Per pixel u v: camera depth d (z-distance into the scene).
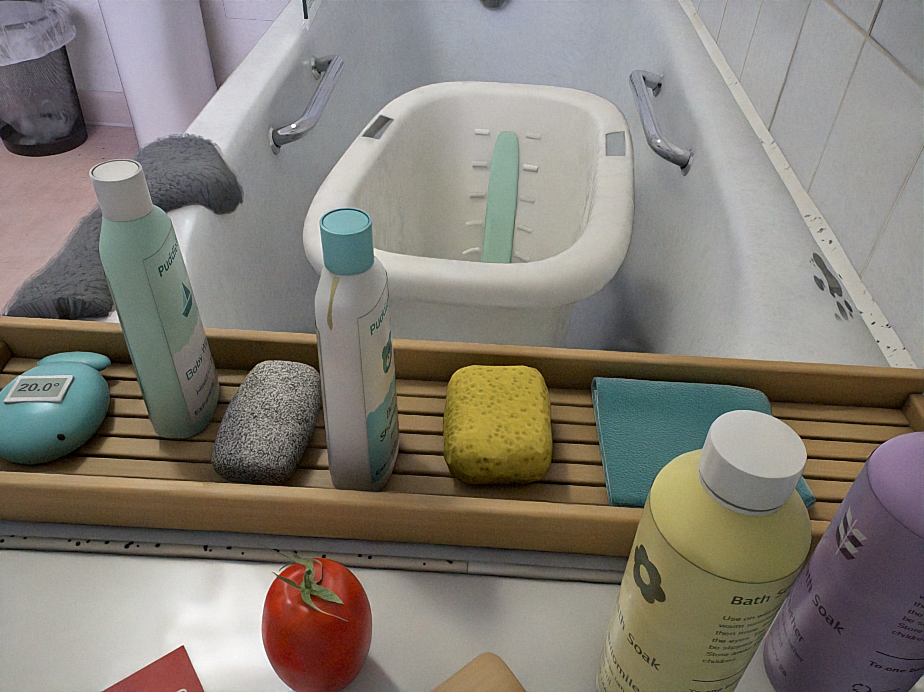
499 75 1.803
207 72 1.862
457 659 0.393
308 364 0.542
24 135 1.879
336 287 0.372
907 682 0.336
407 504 0.421
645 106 1.043
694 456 0.287
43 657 0.389
